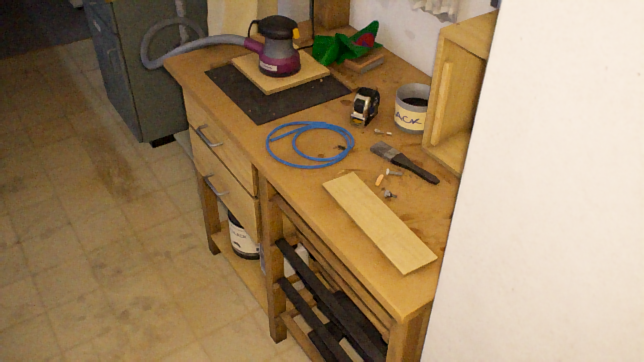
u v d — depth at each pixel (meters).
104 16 2.371
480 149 0.757
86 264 2.211
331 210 1.246
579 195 0.648
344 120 1.507
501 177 0.742
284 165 1.359
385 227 1.197
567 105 0.619
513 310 0.818
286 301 1.952
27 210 2.429
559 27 0.593
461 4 1.505
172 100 2.659
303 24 1.931
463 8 1.504
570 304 0.720
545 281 0.743
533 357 0.818
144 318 2.029
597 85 0.580
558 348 0.767
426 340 1.060
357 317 1.641
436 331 1.017
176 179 2.602
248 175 1.528
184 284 2.148
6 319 2.014
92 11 2.528
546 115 0.647
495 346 0.885
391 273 1.115
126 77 2.469
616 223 0.620
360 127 1.478
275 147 1.412
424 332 1.212
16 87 3.160
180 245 2.297
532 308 0.782
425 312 1.158
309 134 1.456
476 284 0.869
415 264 1.122
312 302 1.914
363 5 1.859
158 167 2.664
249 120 1.497
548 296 0.748
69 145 2.776
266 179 1.484
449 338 0.989
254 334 1.989
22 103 3.042
